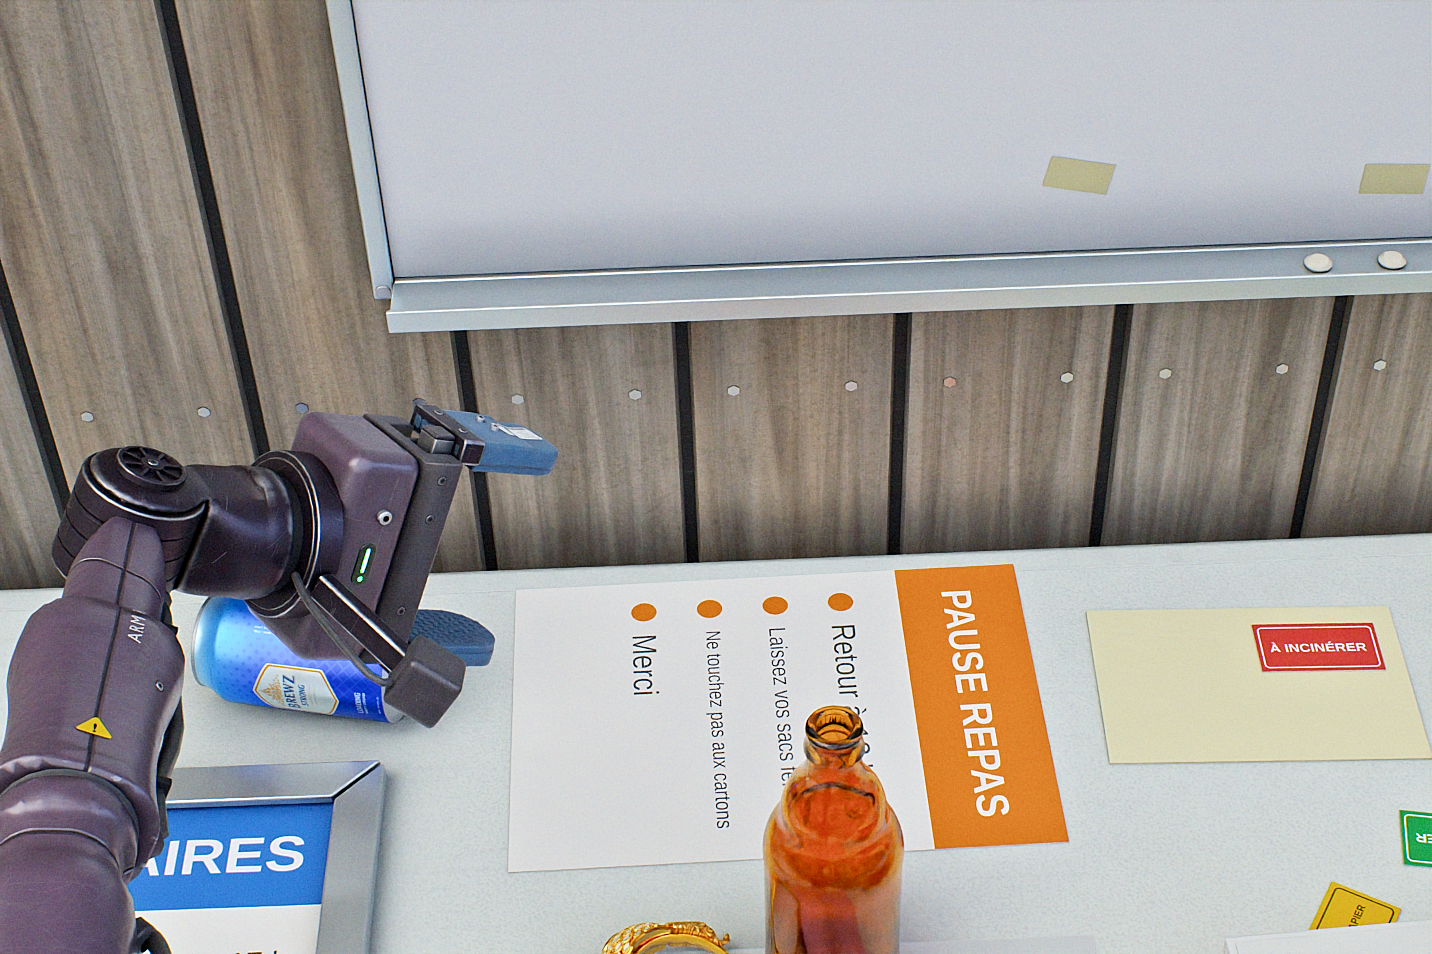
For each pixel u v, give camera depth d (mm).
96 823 691
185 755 1259
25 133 1178
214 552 898
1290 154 1193
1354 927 1061
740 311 1202
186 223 1219
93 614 783
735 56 1144
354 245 1232
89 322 1263
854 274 1222
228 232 1224
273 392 1300
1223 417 1332
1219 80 1161
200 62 1152
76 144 1183
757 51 1142
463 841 1209
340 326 1269
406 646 897
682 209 1207
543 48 1138
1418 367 1311
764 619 1323
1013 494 1370
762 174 1193
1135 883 1175
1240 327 1287
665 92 1157
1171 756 1236
